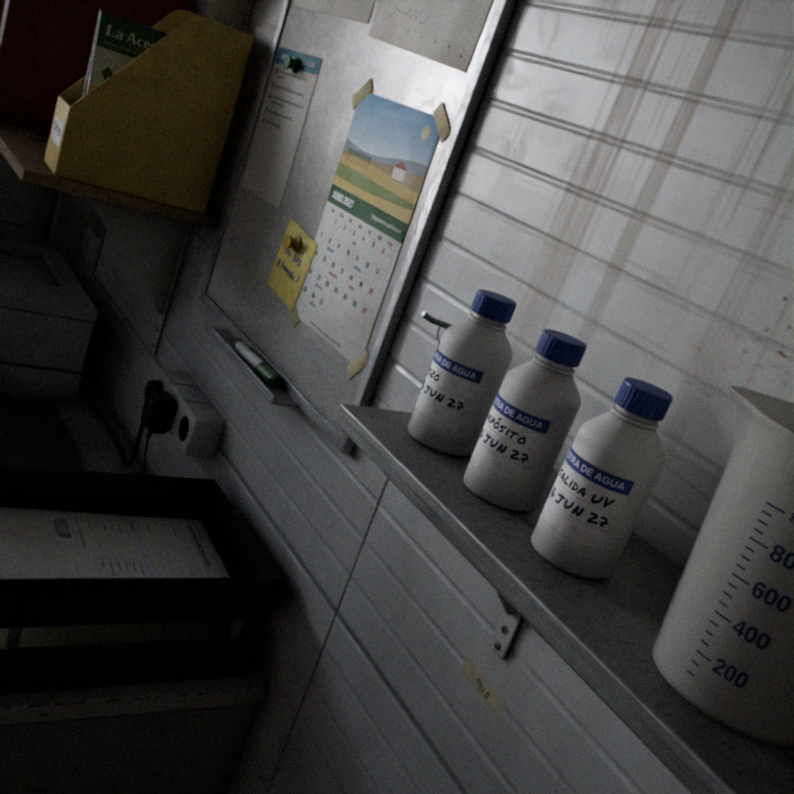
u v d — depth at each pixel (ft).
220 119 4.818
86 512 4.229
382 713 3.335
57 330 5.772
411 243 3.455
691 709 1.741
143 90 4.600
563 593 2.010
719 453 2.331
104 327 6.444
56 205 7.055
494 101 3.237
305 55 4.359
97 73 4.665
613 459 2.025
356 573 3.574
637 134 2.680
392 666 3.319
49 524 3.996
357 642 3.533
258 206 4.594
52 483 4.111
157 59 4.569
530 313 2.951
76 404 6.005
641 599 2.119
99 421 5.885
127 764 3.843
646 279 2.586
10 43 5.313
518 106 3.124
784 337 2.227
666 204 2.563
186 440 4.647
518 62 3.151
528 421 2.265
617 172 2.724
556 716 2.666
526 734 2.758
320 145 4.147
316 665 3.475
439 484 2.351
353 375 3.689
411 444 2.555
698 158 2.496
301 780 3.721
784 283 2.245
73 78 5.524
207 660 3.876
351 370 3.706
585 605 1.992
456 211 3.331
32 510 4.054
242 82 5.005
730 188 2.402
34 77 5.434
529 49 3.113
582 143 2.856
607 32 2.829
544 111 3.014
